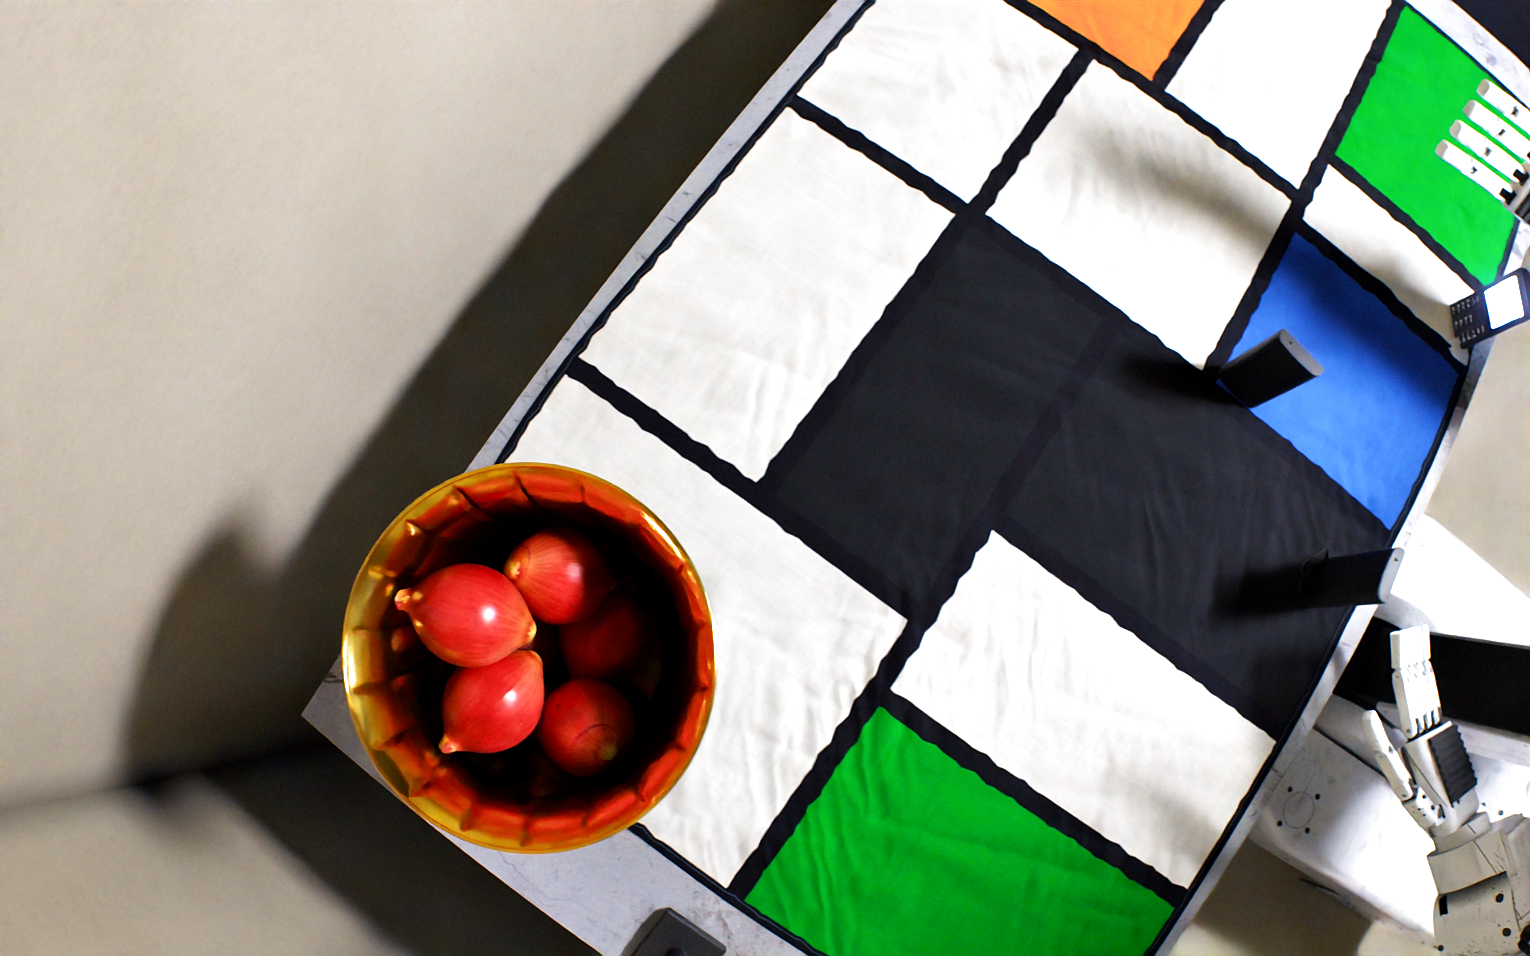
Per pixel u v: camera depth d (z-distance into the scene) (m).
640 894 0.787
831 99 0.866
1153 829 0.786
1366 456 0.821
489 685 0.658
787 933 0.780
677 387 0.836
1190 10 0.878
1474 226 0.849
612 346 0.841
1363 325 0.836
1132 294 0.841
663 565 0.647
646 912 0.785
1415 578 1.187
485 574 0.648
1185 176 0.855
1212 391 0.830
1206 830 0.784
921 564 0.815
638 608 0.750
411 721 0.657
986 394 0.832
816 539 0.819
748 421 0.831
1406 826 1.146
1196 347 0.835
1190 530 0.816
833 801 0.793
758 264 0.848
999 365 0.835
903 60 0.871
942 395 0.832
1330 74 0.869
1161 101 0.865
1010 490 0.822
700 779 0.797
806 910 0.783
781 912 0.783
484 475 0.634
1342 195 0.853
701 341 0.840
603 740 0.670
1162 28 0.875
